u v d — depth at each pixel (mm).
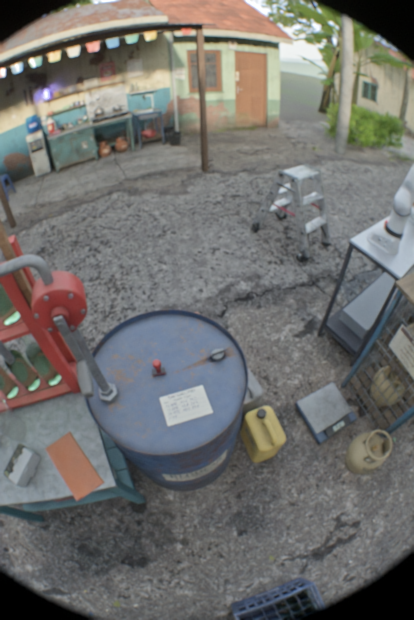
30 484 809
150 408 939
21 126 4189
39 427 974
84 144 4651
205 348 1091
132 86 4538
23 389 1047
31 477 829
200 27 2494
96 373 845
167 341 1119
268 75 5198
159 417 916
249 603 843
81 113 4590
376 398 1561
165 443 856
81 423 996
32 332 796
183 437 868
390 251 1417
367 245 1479
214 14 3824
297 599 848
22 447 824
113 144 5292
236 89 5376
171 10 3650
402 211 1188
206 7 3859
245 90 5440
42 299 577
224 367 1034
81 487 824
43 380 1079
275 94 5630
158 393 976
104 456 912
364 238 1525
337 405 1696
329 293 2433
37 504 1205
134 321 1191
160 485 1465
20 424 975
